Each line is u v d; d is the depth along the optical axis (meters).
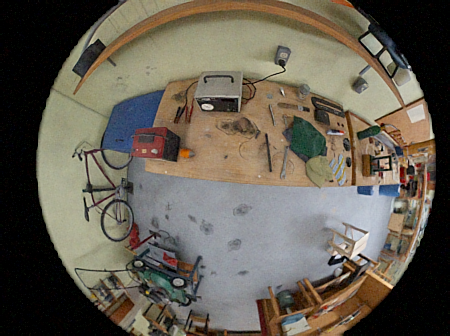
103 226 0.622
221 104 0.475
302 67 0.412
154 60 0.372
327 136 0.551
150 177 1.432
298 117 0.554
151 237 1.229
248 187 1.417
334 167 0.527
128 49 0.214
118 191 0.988
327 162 0.521
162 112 0.569
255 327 0.988
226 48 0.374
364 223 1.307
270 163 0.516
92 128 0.642
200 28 0.244
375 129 0.377
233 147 0.546
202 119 0.560
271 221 1.374
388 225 1.168
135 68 0.373
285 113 0.562
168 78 0.556
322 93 0.556
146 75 0.470
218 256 1.326
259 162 0.539
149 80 0.527
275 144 0.547
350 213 1.349
